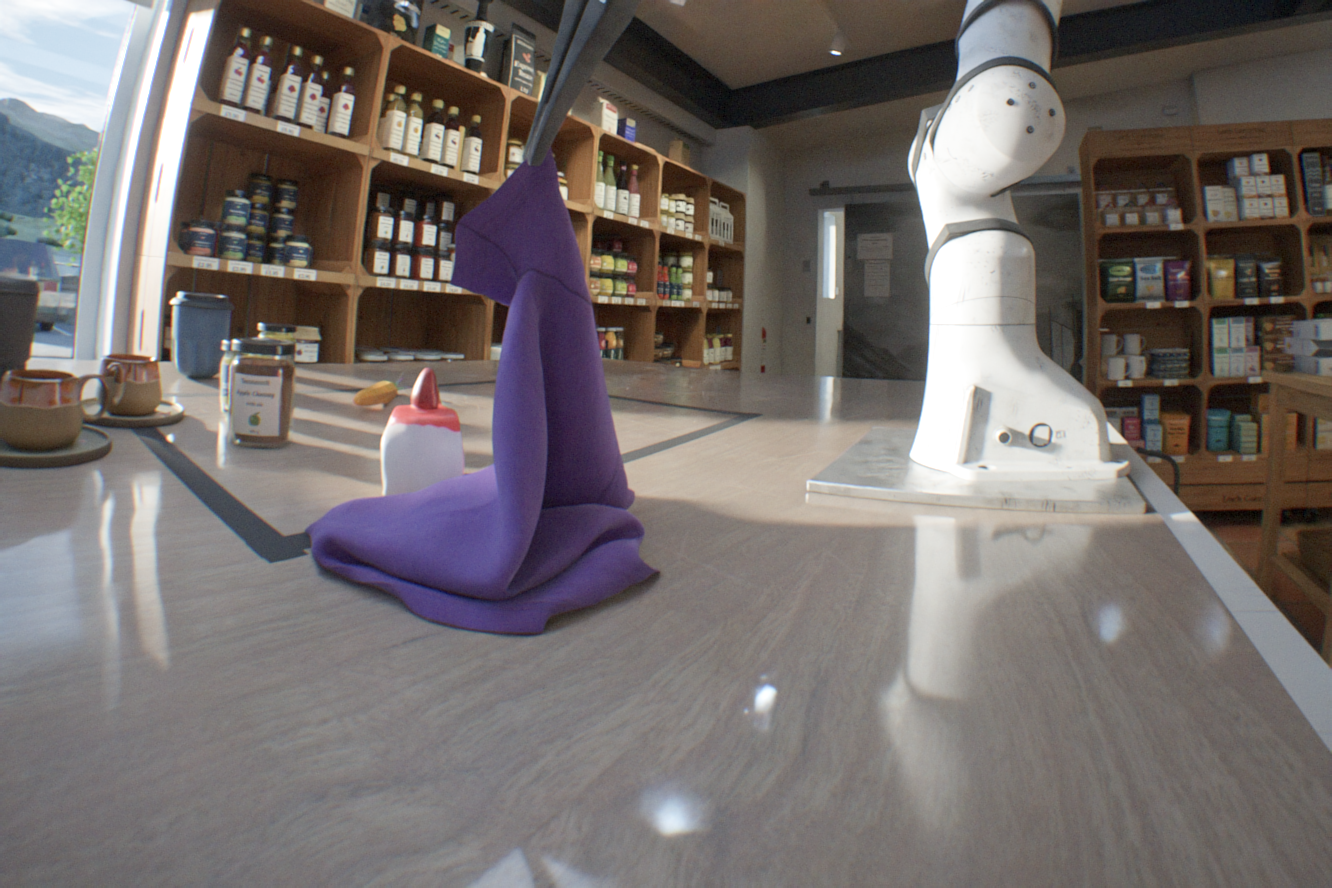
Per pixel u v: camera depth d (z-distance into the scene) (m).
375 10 1.648
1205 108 3.754
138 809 0.093
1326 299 1.898
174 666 0.155
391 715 0.165
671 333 3.292
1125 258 2.634
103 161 1.248
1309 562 1.131
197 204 1.327
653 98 3.318
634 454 0.622
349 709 0.163
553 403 0.359
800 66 3.727
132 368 0.449
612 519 0.339
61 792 0.087
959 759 0.155
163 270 1.018
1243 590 0.234
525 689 0.197
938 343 0.573
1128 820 0.112
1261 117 3.529
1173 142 2.341
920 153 0.651
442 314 1.989
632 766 0.158
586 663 0.222
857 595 0.296
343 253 1.492
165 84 1.246
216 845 0.091
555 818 0.130
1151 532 0.334
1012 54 0.556
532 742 0.165
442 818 0.122
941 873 0.107
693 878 0.111
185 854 0.086
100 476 0.303
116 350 1.111
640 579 0.303
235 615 0.202
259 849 0.095
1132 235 2.520
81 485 0.280
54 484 0.268
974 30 0.609
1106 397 2.562
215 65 1.372
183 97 1.121
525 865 0.110
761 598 0.296
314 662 0.186
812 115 3.857
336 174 1.576
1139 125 4.114
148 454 0.372
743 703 0.198
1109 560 0.303
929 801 0.136
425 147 1.751
